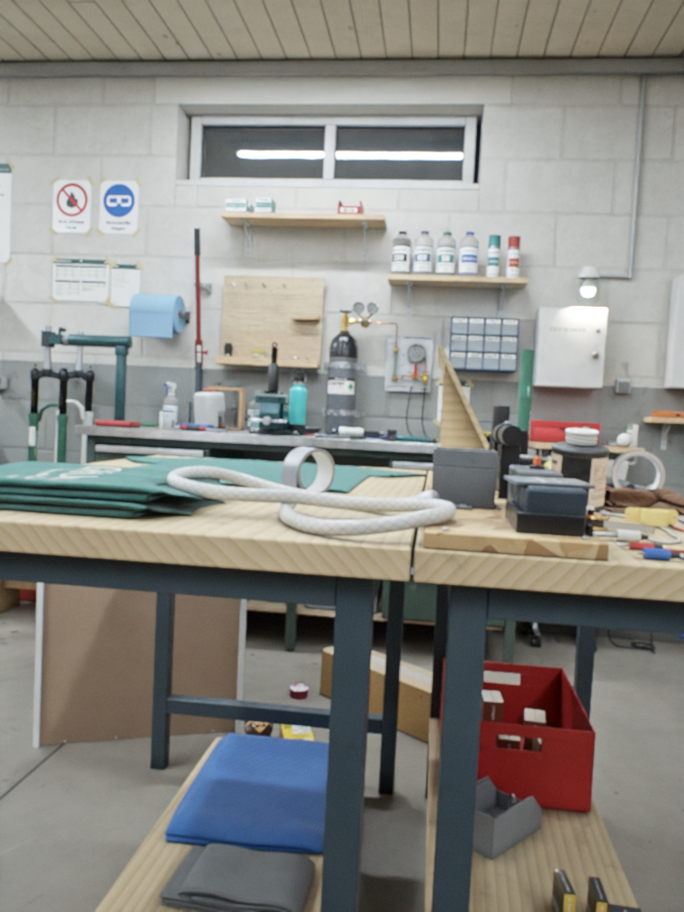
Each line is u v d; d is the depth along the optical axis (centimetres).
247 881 136.7
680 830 190.2
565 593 80.0
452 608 81.5
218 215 376.6
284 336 371.4
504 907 122.1
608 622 79.6
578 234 356.2
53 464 116.5
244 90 372.1
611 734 248.0
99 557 83.0
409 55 356.4
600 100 352.2
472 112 369.2
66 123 383.8
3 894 152.7
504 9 312.8
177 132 377.5
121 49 364.7
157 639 206.7
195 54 366.1
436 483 102.9
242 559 81.0
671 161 349.9
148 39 353.5
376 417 372.0
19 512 90.6
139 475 106.8
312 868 144.2
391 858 171.9
